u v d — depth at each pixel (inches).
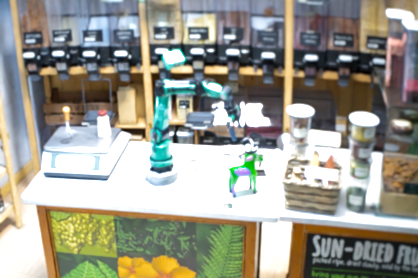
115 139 109.84
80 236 109.63
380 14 131.41
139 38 147.78
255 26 144.51
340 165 95.92
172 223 103.07
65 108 107.29
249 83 162.24
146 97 151.68
